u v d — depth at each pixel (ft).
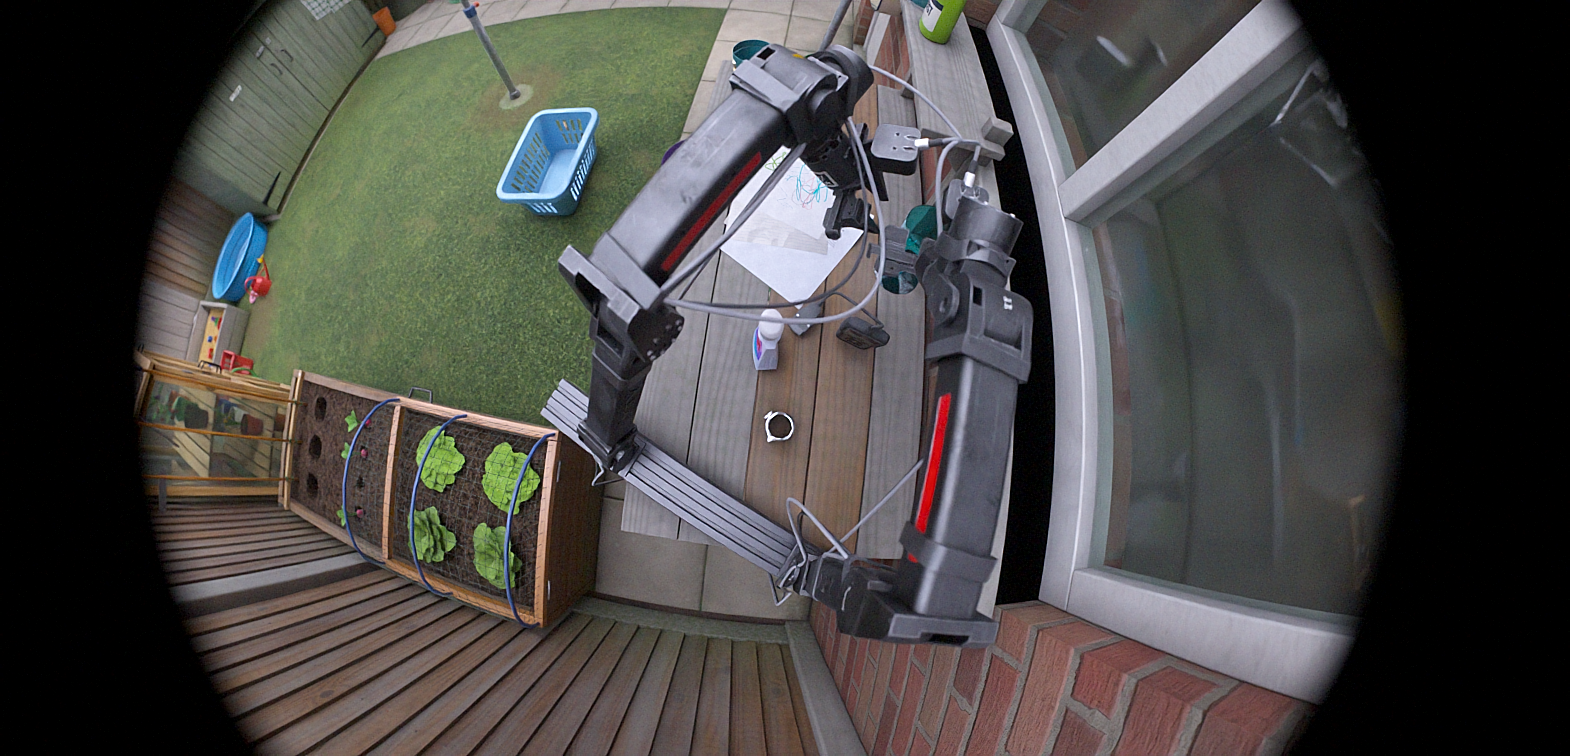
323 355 4.619
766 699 2.971
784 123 0.929
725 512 2.127
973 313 0.845
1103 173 1.270
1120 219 3.992
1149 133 0.967
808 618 4.723
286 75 3.440
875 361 2.492
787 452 2.346
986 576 0.726
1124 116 3.086
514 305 5.133
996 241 0.959
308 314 4.695
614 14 6.475
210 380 1.872
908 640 0.691
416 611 2.720
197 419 1.708
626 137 5.789
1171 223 3.931
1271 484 2.203
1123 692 0.658
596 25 6.370
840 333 2.332
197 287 3.464
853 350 2.492
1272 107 1.658
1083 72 2.800
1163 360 3.655
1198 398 3.501
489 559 3.152
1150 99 2.675
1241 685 0.398
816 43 6.607
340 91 5.397
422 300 4.999
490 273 5.185
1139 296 3.779
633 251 0.901
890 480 2.365
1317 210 1.523
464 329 4.999
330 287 4.844
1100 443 1.383
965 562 0.726
